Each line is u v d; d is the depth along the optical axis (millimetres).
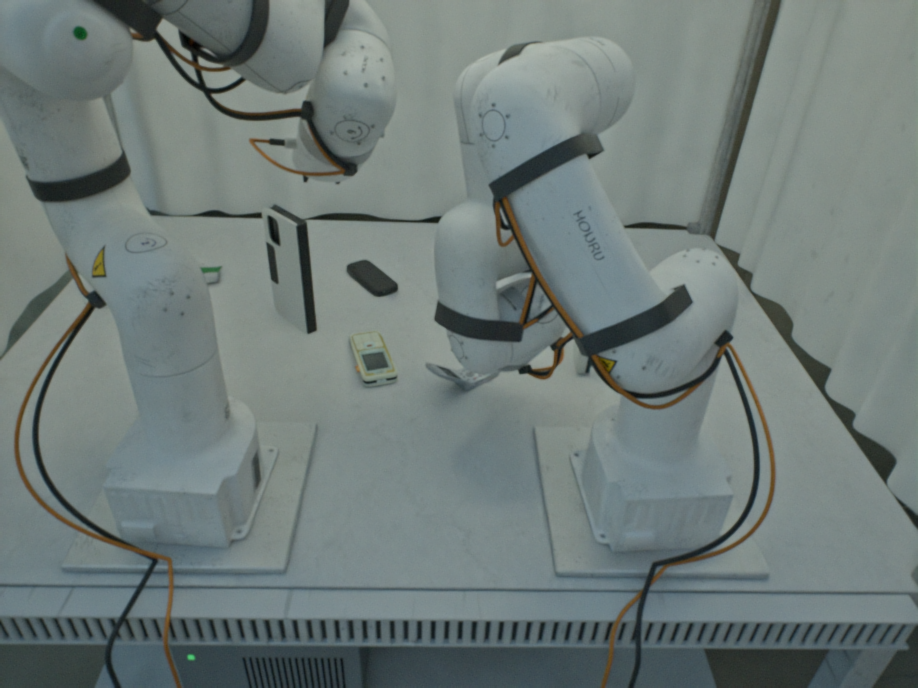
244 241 1219
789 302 1082
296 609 634
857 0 881
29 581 644
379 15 1118
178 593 643
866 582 677
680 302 519
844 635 663
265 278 1116
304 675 1111
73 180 598
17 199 988
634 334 504
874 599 665
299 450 784
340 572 664
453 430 835
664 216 1336
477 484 764
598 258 497
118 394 867
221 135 1223
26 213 1007
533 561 683
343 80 601
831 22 963
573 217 493
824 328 961
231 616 625
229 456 667
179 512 645
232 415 708
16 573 650
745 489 773
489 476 775
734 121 1191
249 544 676
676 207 1323
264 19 516
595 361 533
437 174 1287
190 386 621
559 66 507
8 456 773
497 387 907
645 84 1186
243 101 1204
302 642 650
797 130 1049
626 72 566
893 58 832
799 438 846
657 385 527
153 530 656
